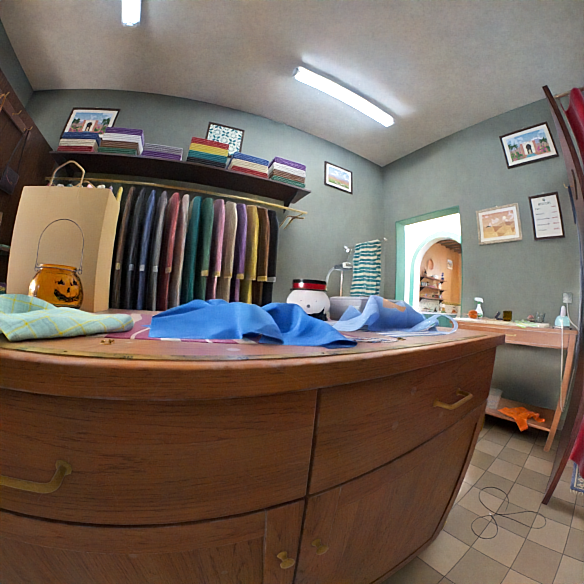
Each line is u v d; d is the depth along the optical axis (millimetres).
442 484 459
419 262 4438
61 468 125
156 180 1877
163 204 1496
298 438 242
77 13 558
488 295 1856
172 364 171
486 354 490
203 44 1259
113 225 538
